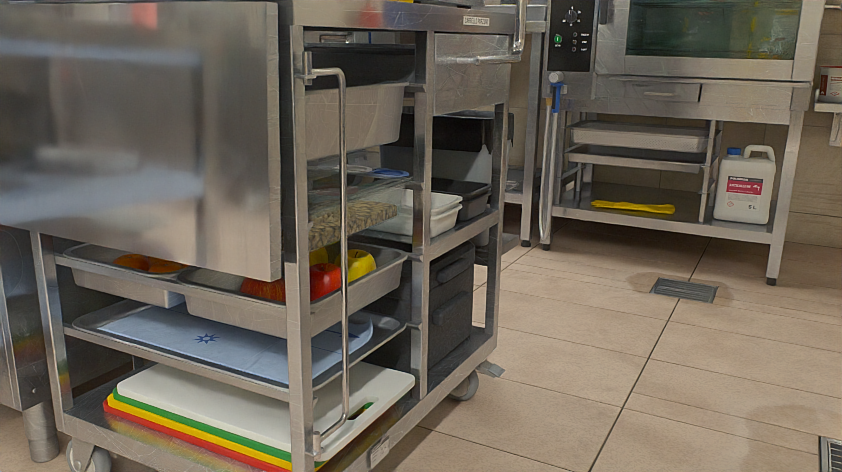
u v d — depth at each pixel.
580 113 3.361
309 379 0.992
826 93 2.746
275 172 0.872
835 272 2.701
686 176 3.245
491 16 1.361
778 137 3.033
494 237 1.582
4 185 1.115
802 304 2.361
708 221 2.653
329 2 0.904
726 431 1.578
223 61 0.860
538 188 3.042
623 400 1.707
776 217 2.478
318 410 1.180
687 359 1.935
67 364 1.266
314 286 1.129
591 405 1.681
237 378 1.072
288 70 0.868
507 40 1.455
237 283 1.222
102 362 1.461
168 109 0.918
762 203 2.591
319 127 0.986
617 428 1.583
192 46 0.879
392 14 1.042
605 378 1.818
